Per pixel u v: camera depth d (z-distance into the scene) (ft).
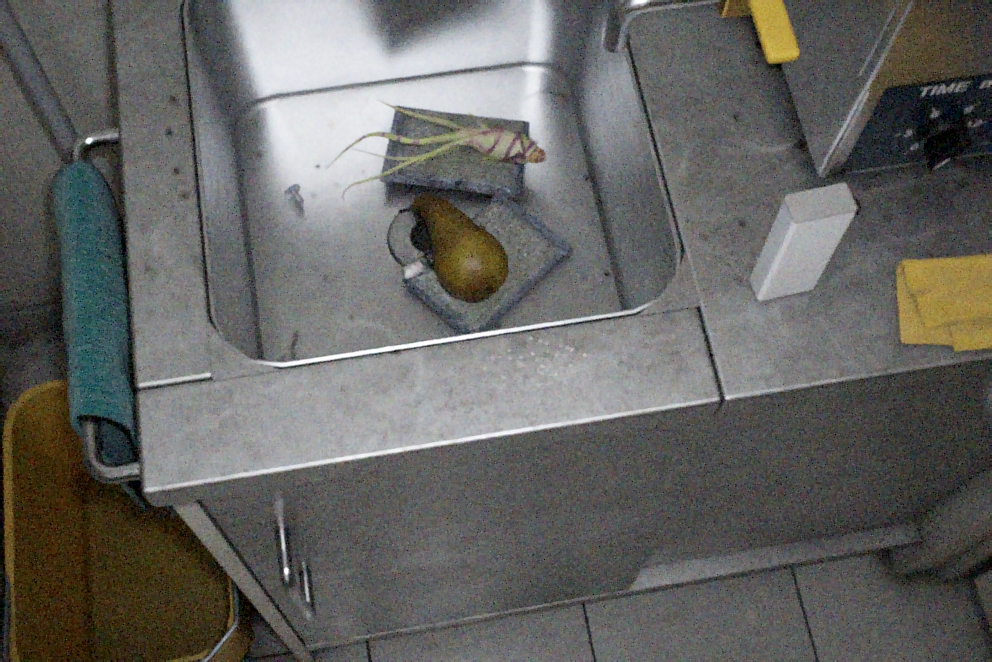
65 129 3.801
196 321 2.746
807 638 5.414
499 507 3.475
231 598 4.545
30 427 4.950
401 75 3.717
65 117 3.772
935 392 3.464
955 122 2.684
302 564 3.682
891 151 2.802
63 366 5.848
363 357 2.723
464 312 3.384
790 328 2.775
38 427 5.005
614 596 5.109
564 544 4.063
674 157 2.951
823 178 2.938
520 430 2.662
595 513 3.742
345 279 3.467
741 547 5.061
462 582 4.336
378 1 3.400
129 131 2.943
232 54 3.448
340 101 3.709
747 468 3.879
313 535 3.399
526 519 3.659
